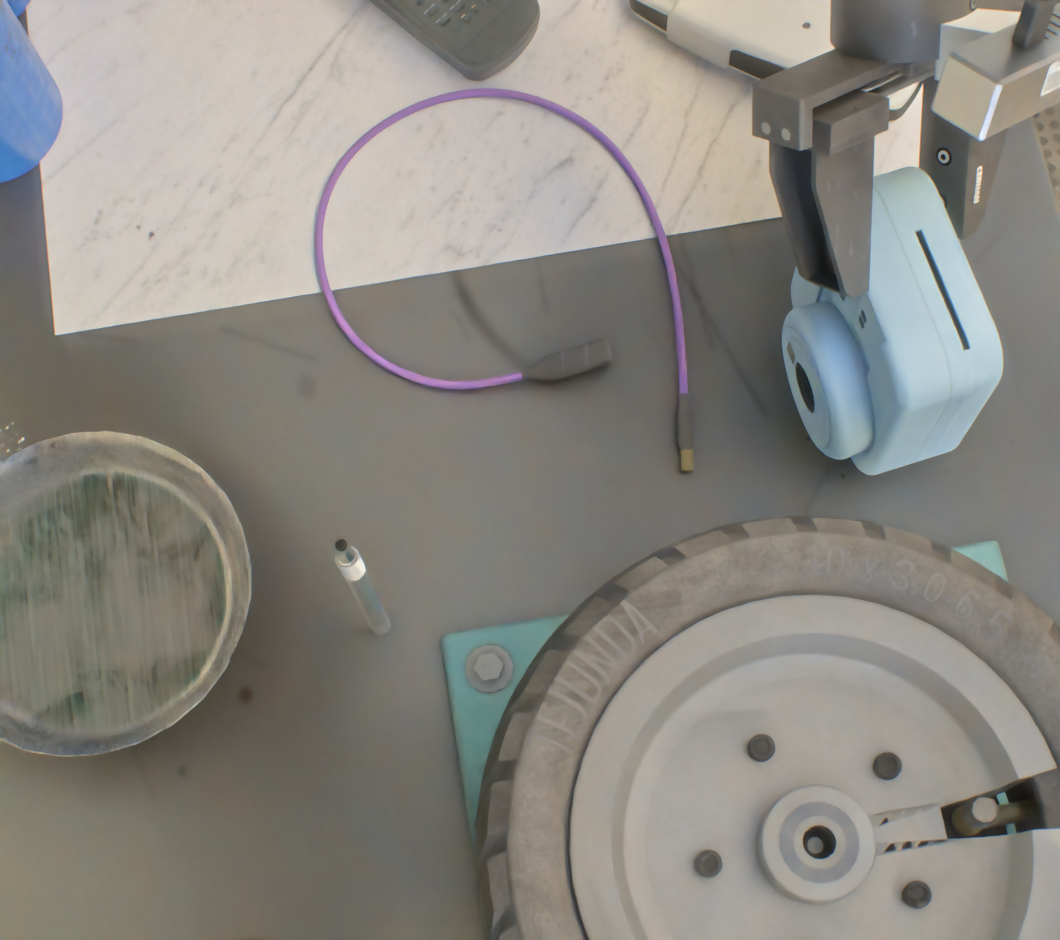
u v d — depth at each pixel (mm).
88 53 888
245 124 874
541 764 621
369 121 873
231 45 888
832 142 648
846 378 741
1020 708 634
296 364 835
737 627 644
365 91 878
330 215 858
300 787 774
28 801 774
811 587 651
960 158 727
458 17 867
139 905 759
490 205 858
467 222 855
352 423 825
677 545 654
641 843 639
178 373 835
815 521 654
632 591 640
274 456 821
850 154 669
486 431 823
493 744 645
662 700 637
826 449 773
